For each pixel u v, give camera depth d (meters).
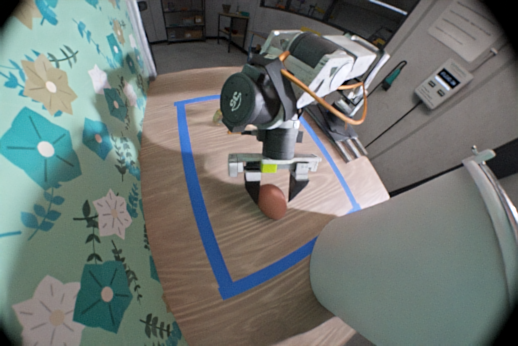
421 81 0.502
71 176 0.079
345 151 0.392
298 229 0.272
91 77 0.105
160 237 0.212
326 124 0.423
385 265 0.094
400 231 0.096
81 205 0.085
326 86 0.112
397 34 0.465
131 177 0.211
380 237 0.119
